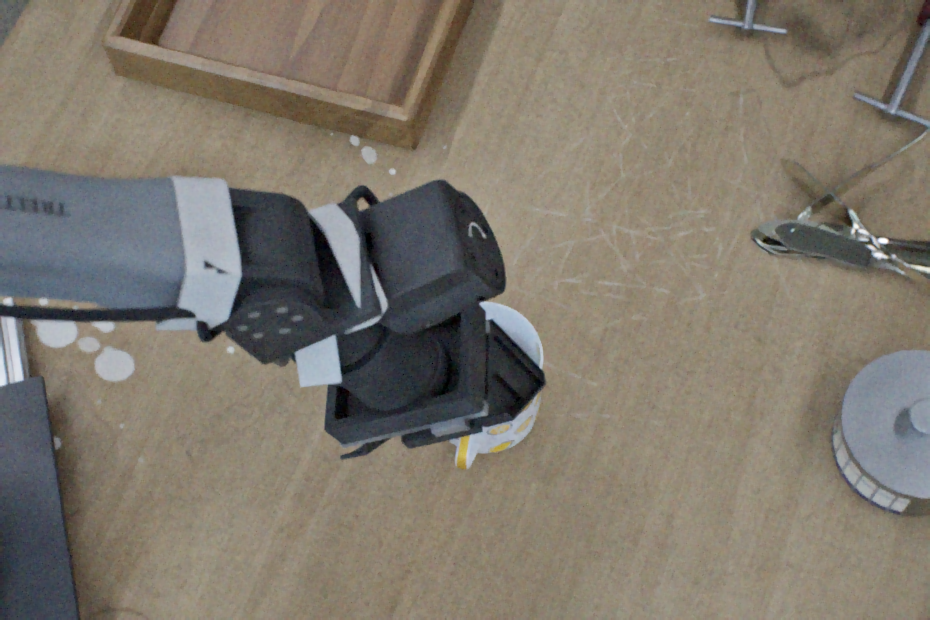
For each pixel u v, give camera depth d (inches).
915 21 44.34
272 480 40.30
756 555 38.29
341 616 38.62
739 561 38.26
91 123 45.51
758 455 39.36
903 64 43.78
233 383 41.57
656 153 43.32
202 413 41.29
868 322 40.60
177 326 28.51
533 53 45.09
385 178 43.80
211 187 27.90
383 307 29.50
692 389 40.27
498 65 45.03
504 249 42.50
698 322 41.05
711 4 45.23
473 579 38.70
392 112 42.62
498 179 43.44
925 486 36.70
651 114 43.86
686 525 38.77
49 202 26.13
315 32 45.75
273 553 39.47
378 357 31.86
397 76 44.83
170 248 26.94
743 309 41.09
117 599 39.35
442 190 29.82
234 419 41.13
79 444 41.24
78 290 26.90
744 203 42.40
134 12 45.32
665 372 40.54
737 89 43.94
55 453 40.19
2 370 41.42
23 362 41.66
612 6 45.53
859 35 44.31
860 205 42.05
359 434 34.35
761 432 39.61
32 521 39.28
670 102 43.97
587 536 38.89
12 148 45.40
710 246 41.95
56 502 39.43
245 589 39.14
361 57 45.22
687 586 38.12
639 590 38.19
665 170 43.06
